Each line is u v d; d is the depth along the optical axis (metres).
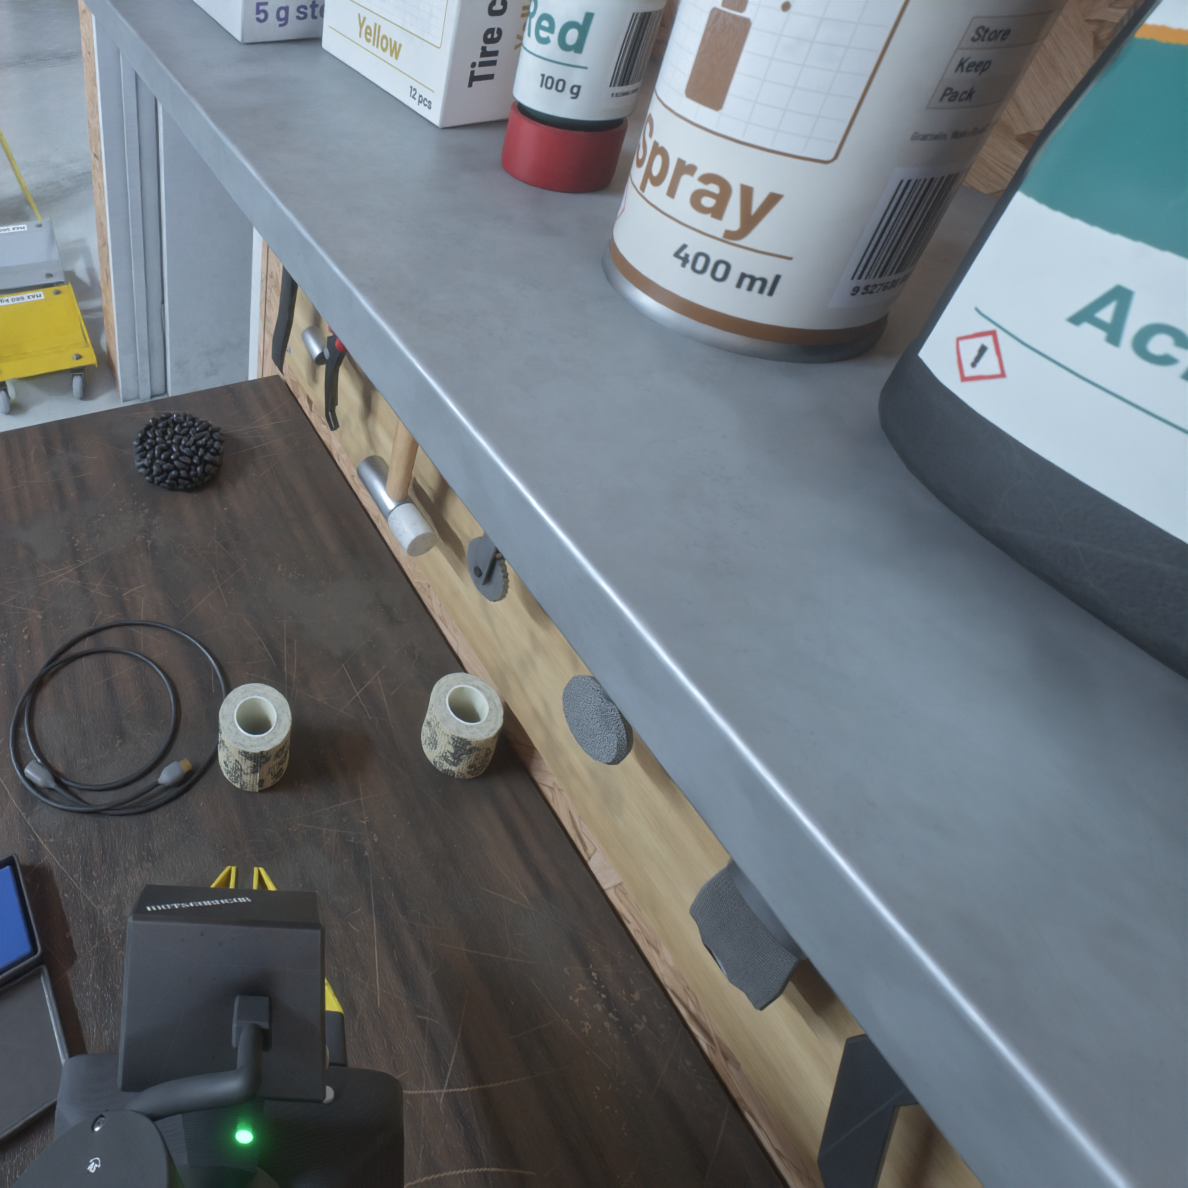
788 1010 0.383
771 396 0.177
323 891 0.519
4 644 0.657
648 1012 0.475
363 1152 0.289
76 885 0.518
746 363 0.187
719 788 0.119
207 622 0.678
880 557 0.142
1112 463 0.125
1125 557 0.126
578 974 0.488
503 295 0.208
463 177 0.265
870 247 0.172
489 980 0.484
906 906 0.099
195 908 0.286
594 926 0.507
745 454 0.162
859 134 0.160
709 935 0.371
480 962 0.491
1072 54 0.243
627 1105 0.444
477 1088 0.446
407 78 0.312
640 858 0.463
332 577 0.718
